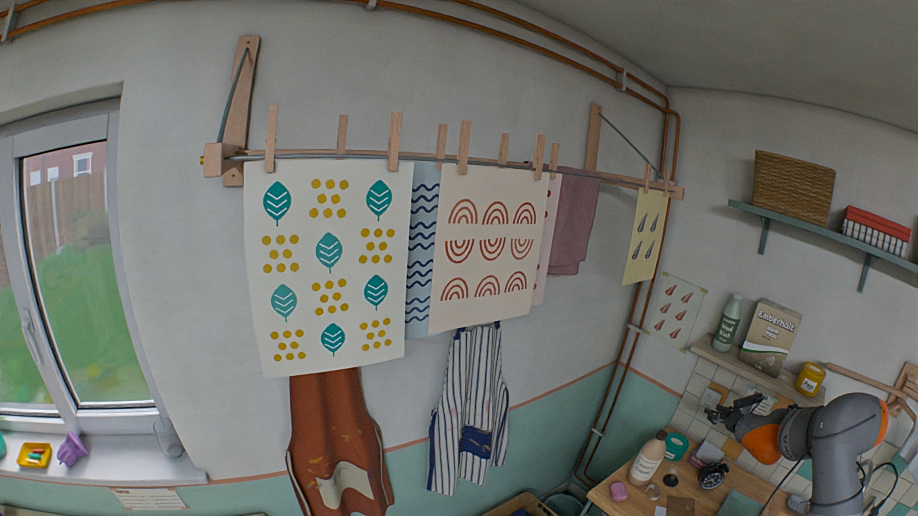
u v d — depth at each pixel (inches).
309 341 16.63
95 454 17.42
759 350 36.93
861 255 26.23
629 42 35.69
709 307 48.83
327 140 25.67
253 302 14.42
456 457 41.11
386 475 38.35
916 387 14.83
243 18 17.91
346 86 25.00
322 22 21.77
